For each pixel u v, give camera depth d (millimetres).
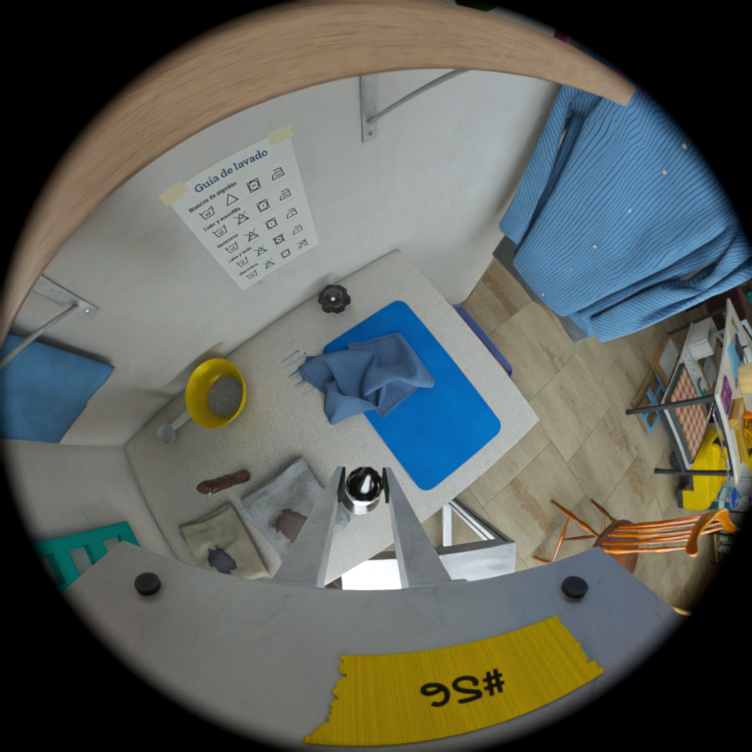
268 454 430
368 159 284
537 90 249
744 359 713
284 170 232
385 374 415
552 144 332
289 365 468
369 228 424
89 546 194
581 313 570
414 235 531
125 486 363
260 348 474
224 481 334
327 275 473
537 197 455
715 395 657
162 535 377
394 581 507
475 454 440
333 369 428
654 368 1469
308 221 327
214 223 234
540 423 1352
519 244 622
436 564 72
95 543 210
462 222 600
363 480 126
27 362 115
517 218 547
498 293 1537
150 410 414
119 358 269
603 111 197
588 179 328
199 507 398
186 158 149
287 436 438
